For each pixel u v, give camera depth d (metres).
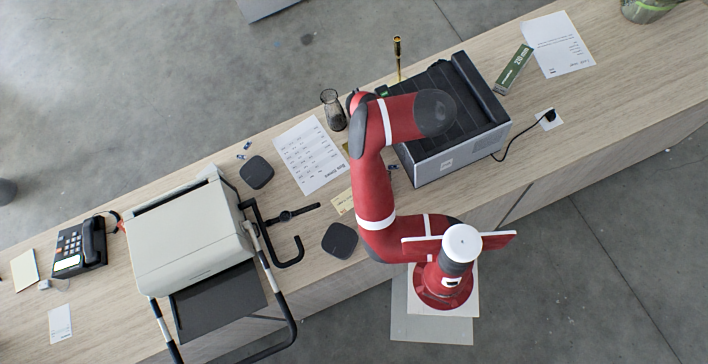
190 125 2.919
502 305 2.223
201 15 3.287
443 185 1.518
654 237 2.238
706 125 2.418
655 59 1.582
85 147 2.980
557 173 1.623
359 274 1.767
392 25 2.990
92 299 1.544
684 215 2.257
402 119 0.849
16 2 3.670
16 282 1.606
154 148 2.892
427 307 1.387
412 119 0.850
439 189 1.514
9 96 3.268
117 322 1.499
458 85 1.439
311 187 1.585
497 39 1.710
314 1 3.175
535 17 1.724
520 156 1.517
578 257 2.256
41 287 1.569
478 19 2.908
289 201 1.578
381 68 2.870
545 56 1.650
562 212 2.355
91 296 1.549
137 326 1.484
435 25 2.939
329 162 1.612
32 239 1.673
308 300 1.813
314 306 2.033
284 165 1.635
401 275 2.341
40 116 3.146
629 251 2.231
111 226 1.644
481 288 2.269
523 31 1.706
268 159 1.655
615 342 2.085
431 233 1.087
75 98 3.161
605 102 1.547
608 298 2.163
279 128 1.699
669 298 2.122
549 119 1.526
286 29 3.112
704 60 1.553
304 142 1.658
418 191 1.522
